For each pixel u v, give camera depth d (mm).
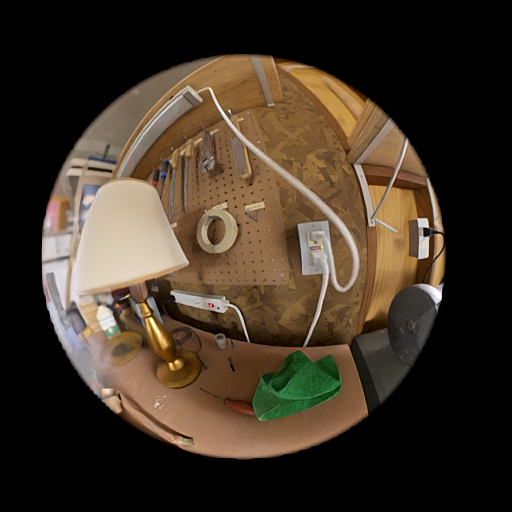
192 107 158
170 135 266
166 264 142
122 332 273
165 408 77
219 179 293
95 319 231
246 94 149
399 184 118
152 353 234
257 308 343
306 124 179
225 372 202
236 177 274
